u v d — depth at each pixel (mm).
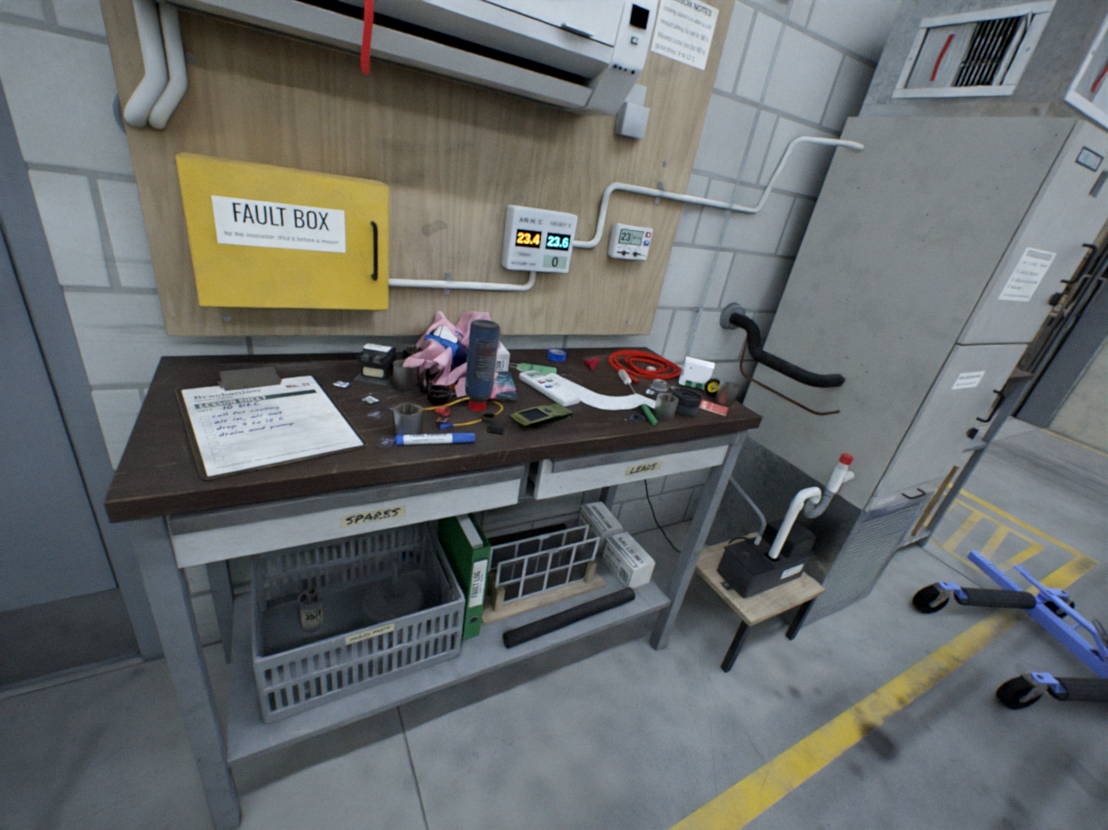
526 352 1344
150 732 1153
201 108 814
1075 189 1179
